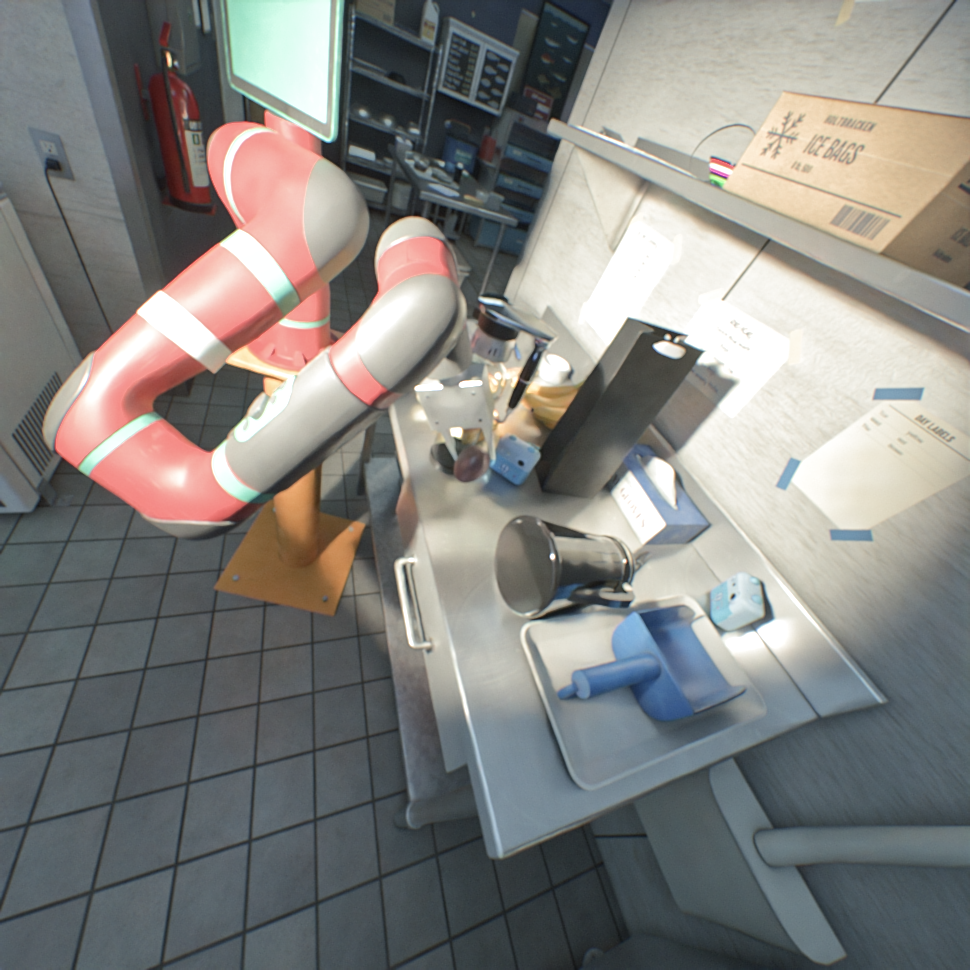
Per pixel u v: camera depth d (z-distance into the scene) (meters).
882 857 0.537
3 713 0.975
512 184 4.755
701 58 0.854
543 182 5.180
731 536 0.769
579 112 1.230
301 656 1.260
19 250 1.198
